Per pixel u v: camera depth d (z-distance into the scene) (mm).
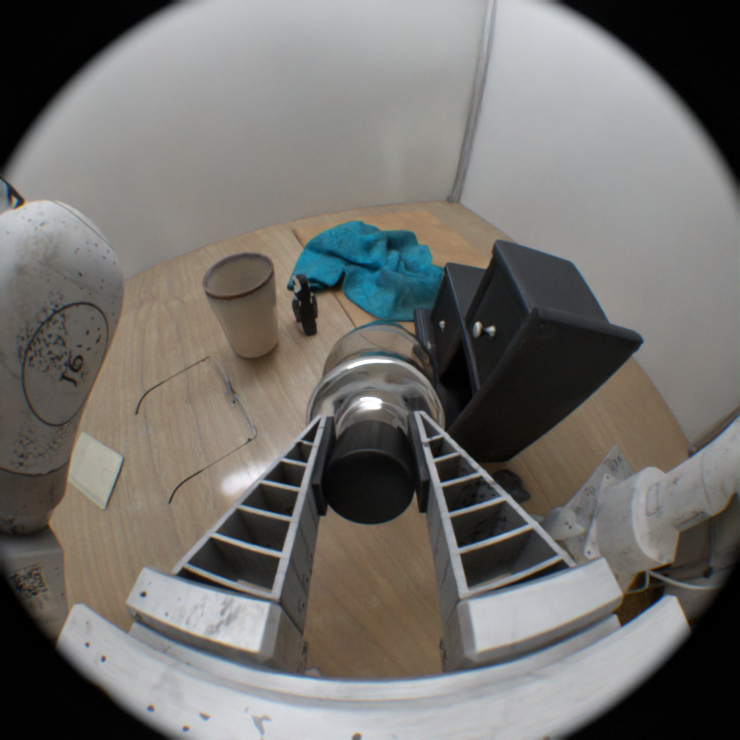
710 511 108
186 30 154
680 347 351
